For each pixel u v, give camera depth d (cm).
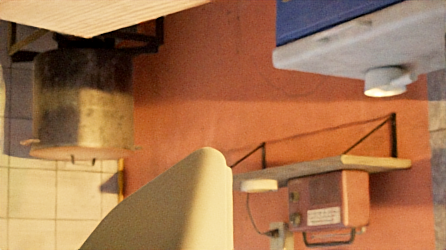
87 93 333.1
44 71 338.7
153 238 7.0
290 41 212.0
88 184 387.9
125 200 8.0
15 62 359.1
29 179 374.6
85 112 331.8
